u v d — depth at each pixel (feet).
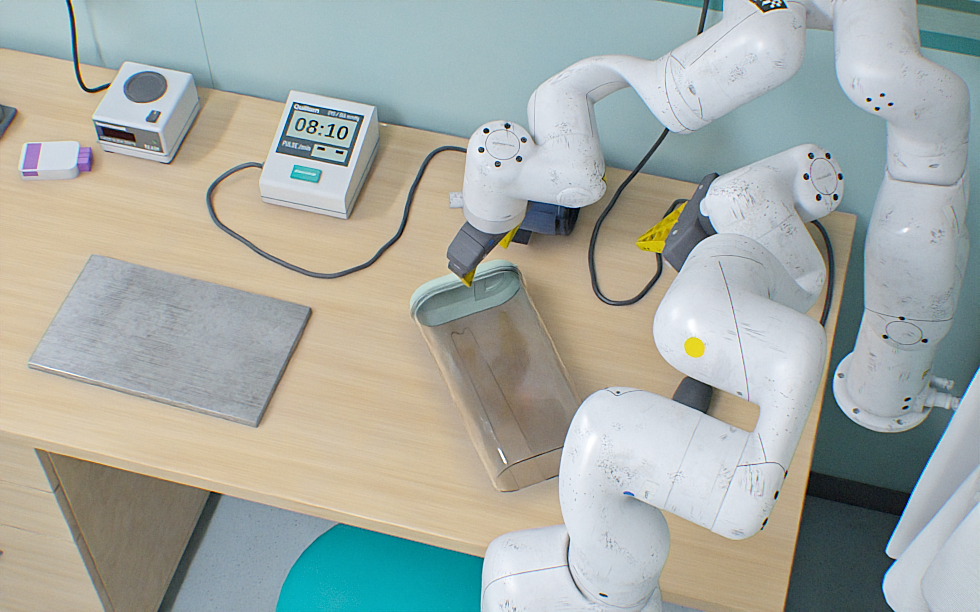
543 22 6.987
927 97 5.140
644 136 7.351
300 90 7.758
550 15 6.945
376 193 7.384
